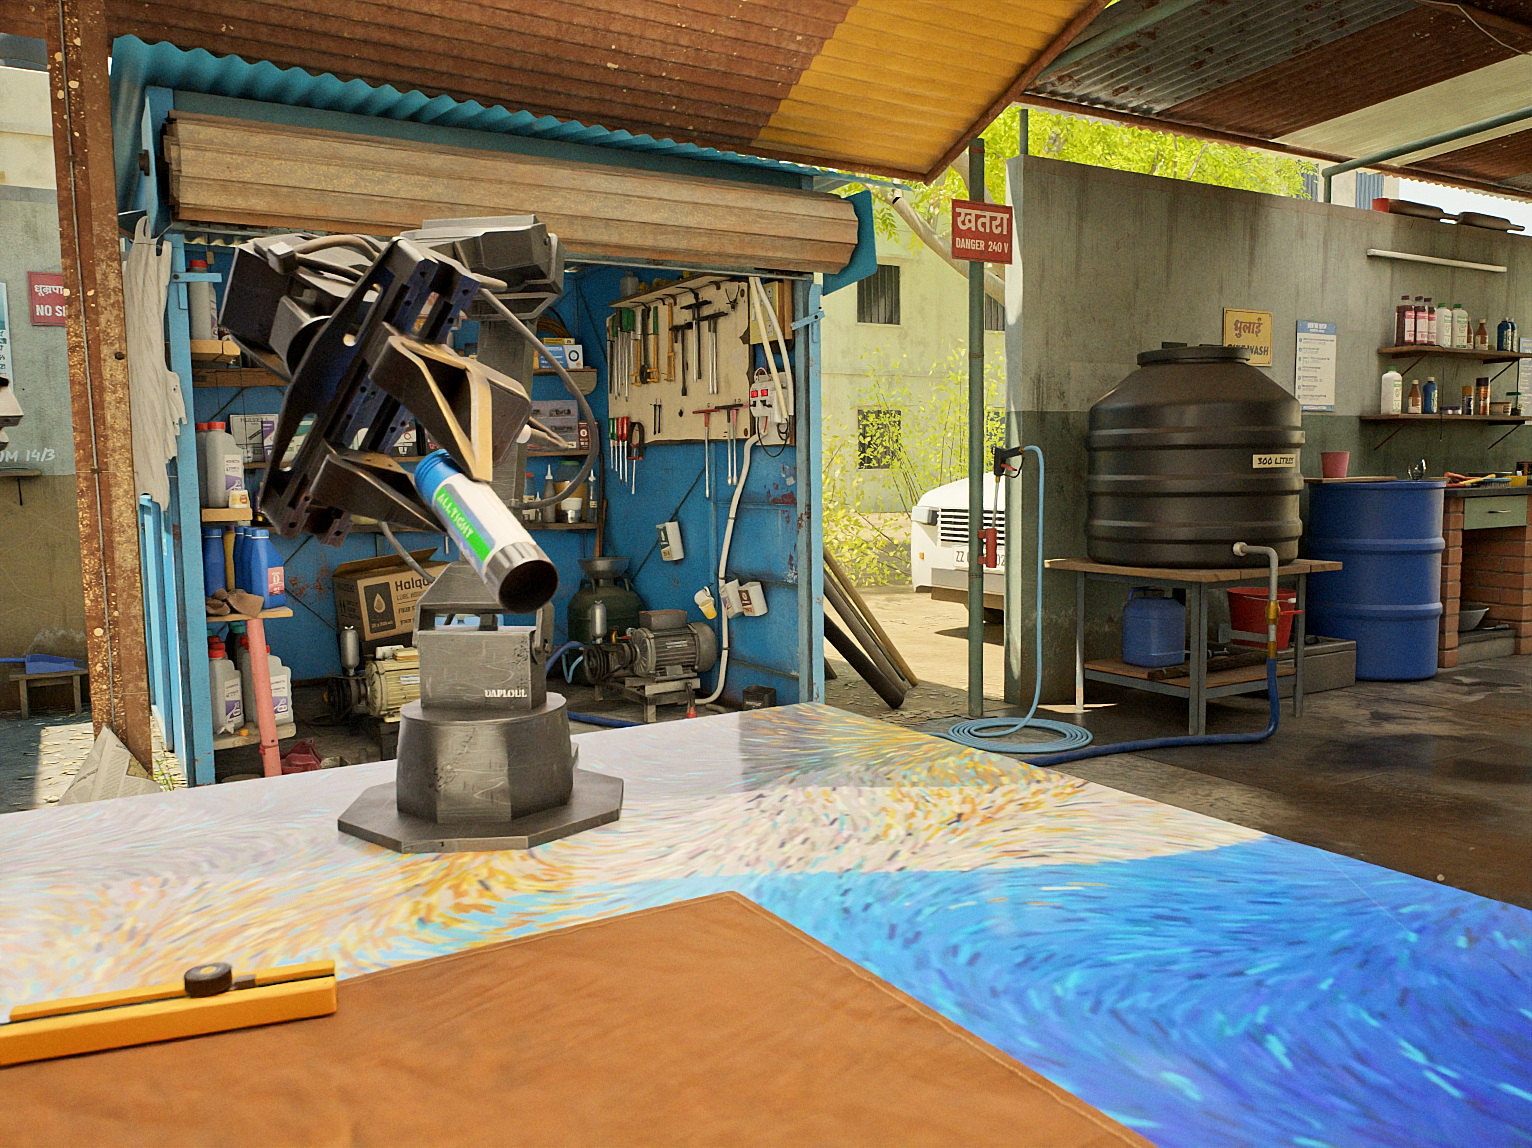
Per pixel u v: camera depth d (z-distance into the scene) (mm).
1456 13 3930
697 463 5056
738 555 4795
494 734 848
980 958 625
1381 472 5995
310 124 3372
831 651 6334
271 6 3257
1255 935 650
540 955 635
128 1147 460
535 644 880
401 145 3256
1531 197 6475
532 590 480
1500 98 4943
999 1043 534
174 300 3182
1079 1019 555
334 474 525
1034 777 982
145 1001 558
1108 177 4887
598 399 5937
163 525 4059
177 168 2951
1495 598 5984
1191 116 5017
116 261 2918
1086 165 4819
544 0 3435
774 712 1256
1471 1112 472
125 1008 544
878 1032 543
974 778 982
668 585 5371
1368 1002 569
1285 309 5522
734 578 4829
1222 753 4016
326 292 584
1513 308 6507
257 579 3567
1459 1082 495
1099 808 892
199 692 3282
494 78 3681
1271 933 653
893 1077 503
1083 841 815
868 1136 460
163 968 628
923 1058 519
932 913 689
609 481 5879
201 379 4038
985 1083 498
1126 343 5008
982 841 818
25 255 4961
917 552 6824
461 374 551
